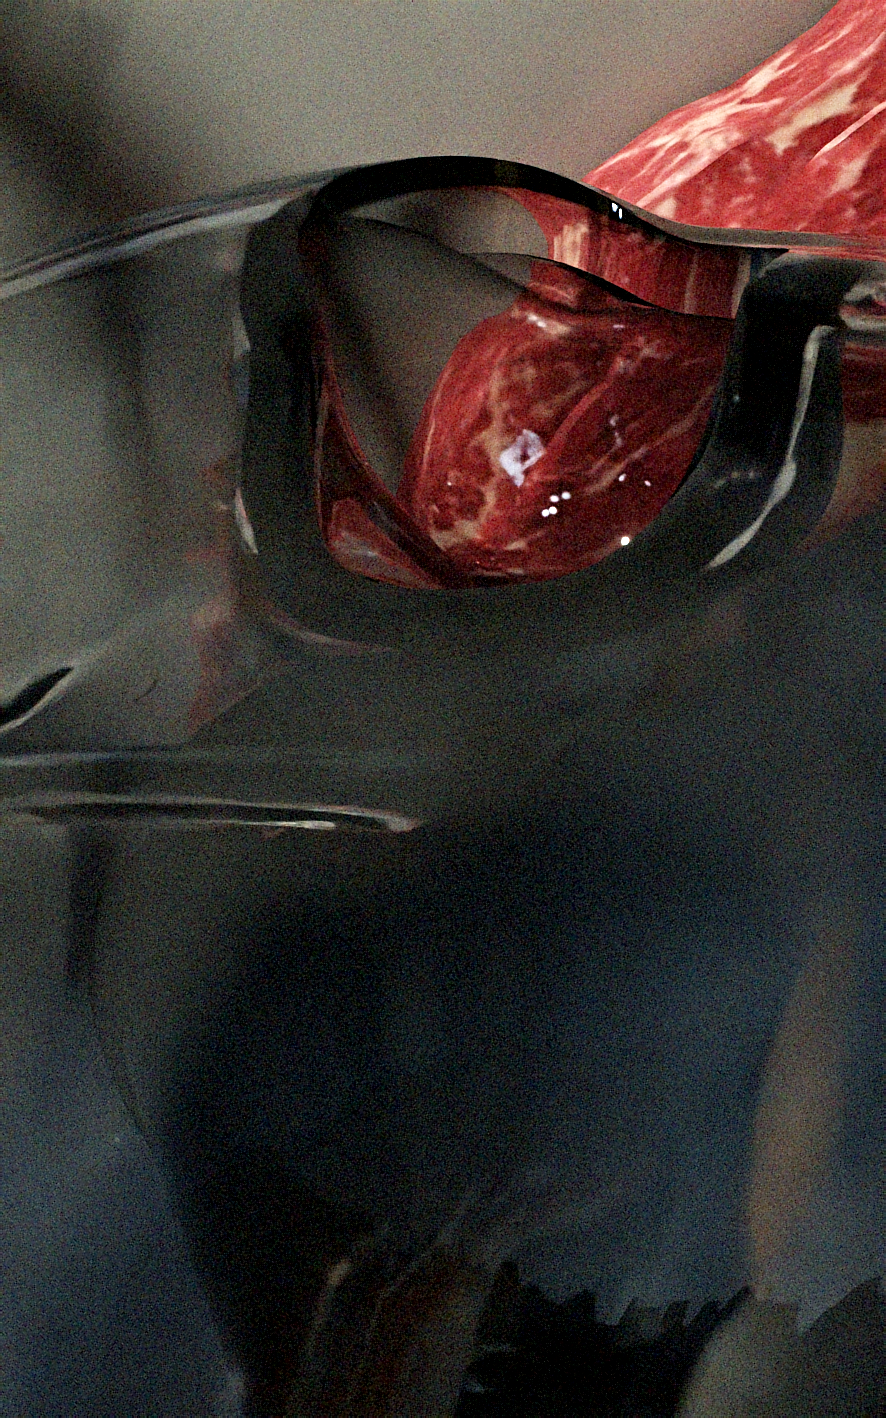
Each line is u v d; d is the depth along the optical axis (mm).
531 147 218
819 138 213
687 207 212
